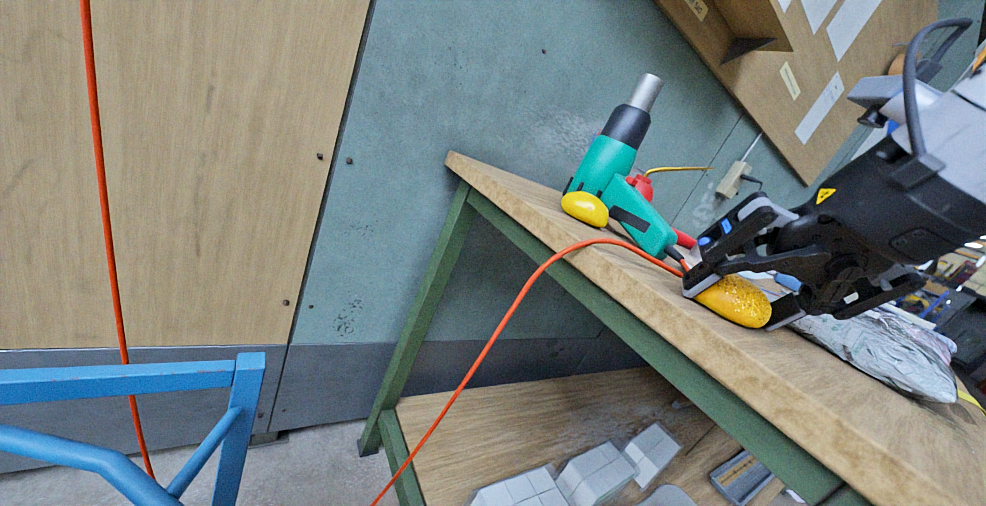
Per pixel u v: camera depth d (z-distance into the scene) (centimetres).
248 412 36.3
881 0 105.0
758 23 74.1
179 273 53.0
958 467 20.4
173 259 51.7
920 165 17.7
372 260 68.2
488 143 67.1
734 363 24.0
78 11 36.0
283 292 62.7
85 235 45.5
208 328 59.5
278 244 57.9
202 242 52.4
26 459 56.3
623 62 72.6
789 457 23.7
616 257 35.4
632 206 48.4
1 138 37.9
